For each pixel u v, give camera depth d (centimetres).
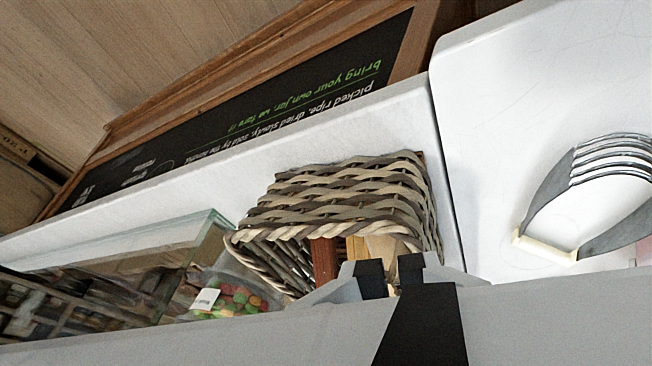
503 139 24.1
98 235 55.4
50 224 54.9
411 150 26.5
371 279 7.8
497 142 24.4
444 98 21.9
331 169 28.1
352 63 45.2
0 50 92.1
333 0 58.5
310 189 26.9
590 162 22.3
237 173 33.3
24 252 72.4
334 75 46.1
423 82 21.8
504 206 30.8
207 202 39.5
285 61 55.9
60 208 89.8
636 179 25.3
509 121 22.6
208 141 58.1
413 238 22.1
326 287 7.1
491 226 33.9
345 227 22.4
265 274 33.5
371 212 22.9
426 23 36.8
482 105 21.9
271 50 66.2
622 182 25.8
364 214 23.0
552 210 30.1
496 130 23.5
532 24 17.3
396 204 22.7
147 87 94.9
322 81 47.1
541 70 19.3
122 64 89.3
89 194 81.6
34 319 276.9
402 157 26.4
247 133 51.2
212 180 35.2
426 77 22.0
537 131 23.0
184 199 39.8
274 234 24.8
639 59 17.9
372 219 22.3
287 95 50.8
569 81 19.6
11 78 100.8
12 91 105.8
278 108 50.1
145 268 47.8
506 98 21.2
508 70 19.6
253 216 28.1
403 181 24.4
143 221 47.4
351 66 44.9
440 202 31.9
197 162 35.0
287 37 64.9
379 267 8.0
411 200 24.1
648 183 25.4
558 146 23.8
